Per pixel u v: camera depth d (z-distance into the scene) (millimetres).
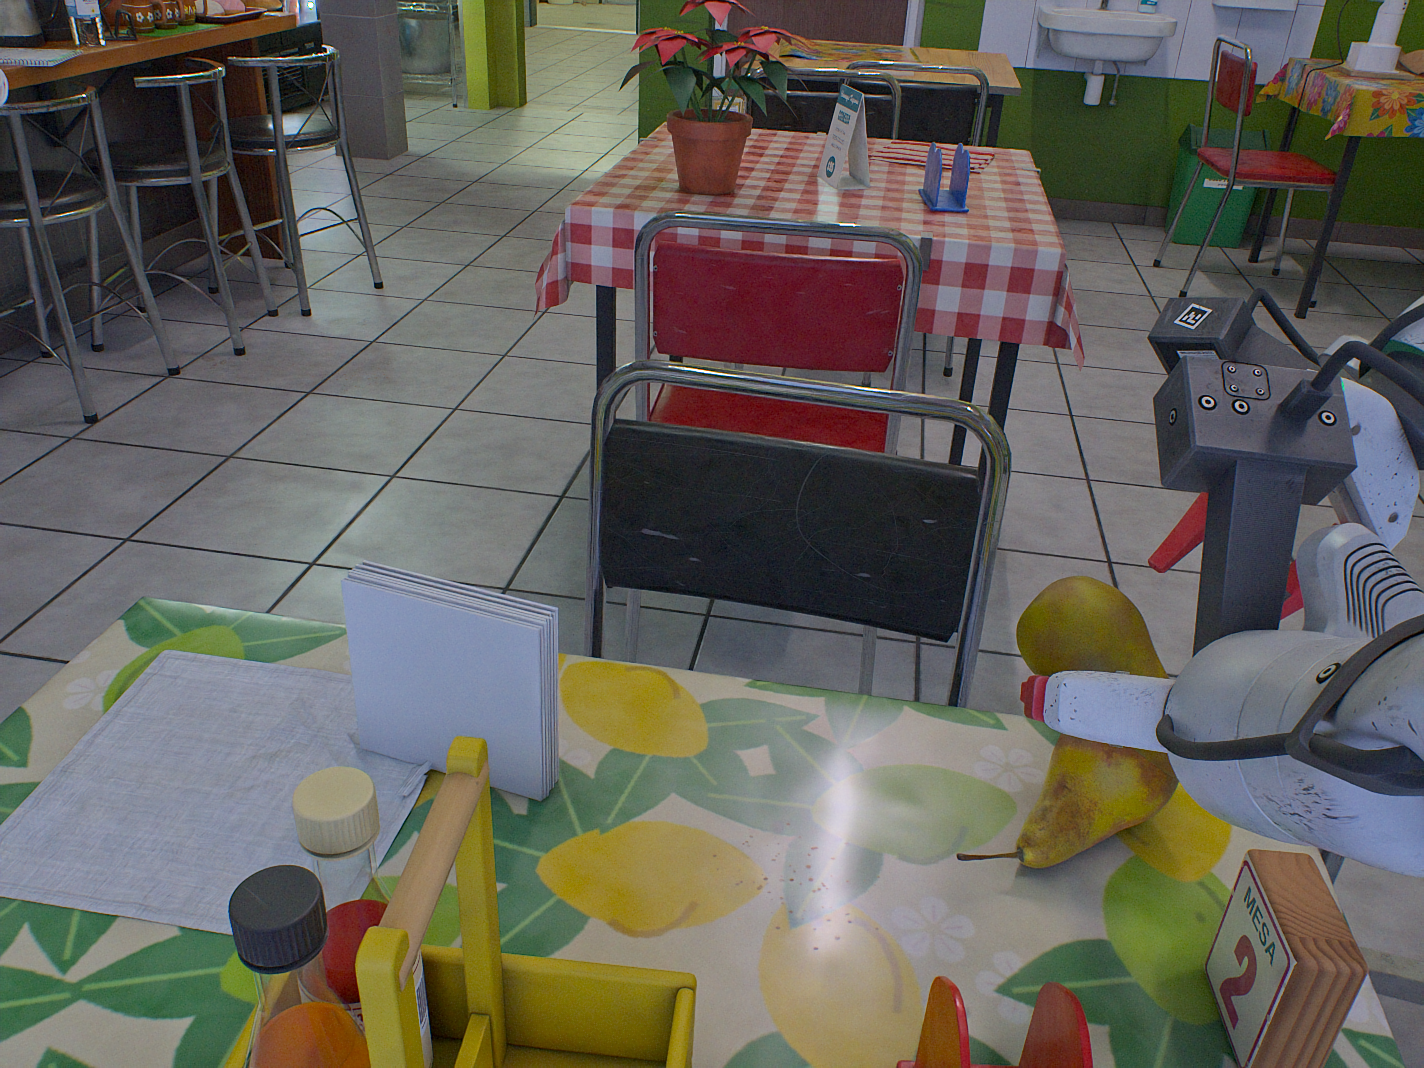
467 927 467
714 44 1912
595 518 1127
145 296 2978
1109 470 2859
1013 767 723
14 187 2698
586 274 1928
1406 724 275
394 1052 363
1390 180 4798
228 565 2288
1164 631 2240
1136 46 4367
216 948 575
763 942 595
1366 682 305
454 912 602
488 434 2871
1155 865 655
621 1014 509
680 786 694
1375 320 4015
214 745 704
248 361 3210
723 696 772
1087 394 3290
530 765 665
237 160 3877
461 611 628
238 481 2595
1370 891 1670
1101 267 4431
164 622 816
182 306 3571
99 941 576
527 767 667
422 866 385
